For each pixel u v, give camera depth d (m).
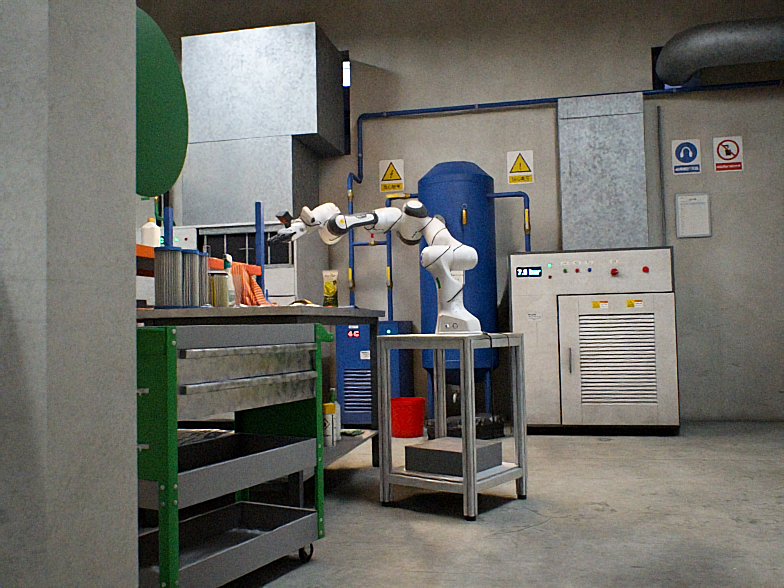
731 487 3.303
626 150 5.430
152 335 1.854
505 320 5.808
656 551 2.420
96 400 0.983
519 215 5.820
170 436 1.836
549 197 5.775
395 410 4.995
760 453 4.106
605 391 4.841
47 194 0.899
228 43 5.618
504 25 5.912
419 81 6.046
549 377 4.937
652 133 5.624
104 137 1.019
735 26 4.984
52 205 0.907
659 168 5.602
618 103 5.457
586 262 4.916
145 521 2.846
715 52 5.034
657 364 4.771
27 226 0.901
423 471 3.075
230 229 5.484
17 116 0.912
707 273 5.494
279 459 2.231
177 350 1.881
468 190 5.294
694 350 5.490
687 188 5.551
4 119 0.916
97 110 1.005
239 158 5.556
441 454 3.021
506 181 5.854
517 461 3.193
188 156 5.650
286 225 3.212
